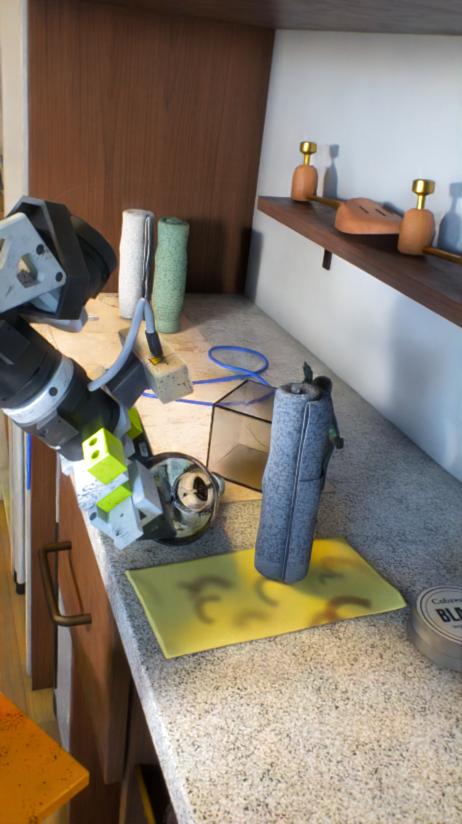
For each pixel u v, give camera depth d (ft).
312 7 2.039
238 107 3.924
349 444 2.784
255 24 3.557
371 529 2.283
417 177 2.763
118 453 1.700
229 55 3.796
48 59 3.530
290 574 1.956
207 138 3.940
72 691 3.353
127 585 1.920
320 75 3.408
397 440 2.860
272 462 1.889
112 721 2.184
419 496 2.496
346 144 3.225
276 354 3.550
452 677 1.756
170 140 3.880
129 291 3.620
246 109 3.943
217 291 4.342
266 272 4.087
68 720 4.335
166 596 1.889
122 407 1.851
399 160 2.865
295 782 1.452
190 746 1.499
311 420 1.779
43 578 2.502
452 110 2.559
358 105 3.118
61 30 3.496
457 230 2.567
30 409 1.686
